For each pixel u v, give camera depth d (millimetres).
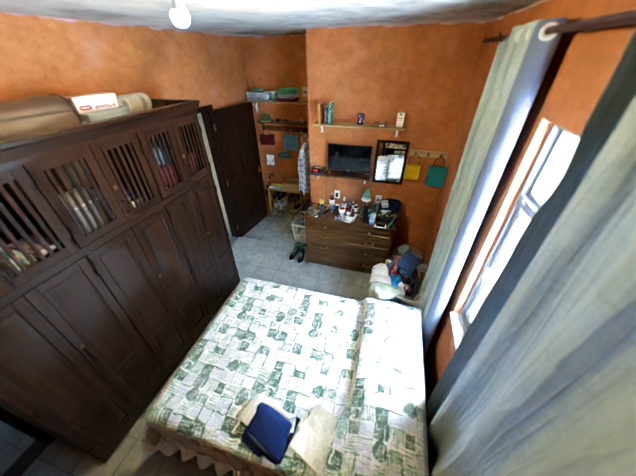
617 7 870
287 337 2199
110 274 1854
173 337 2571
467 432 1160
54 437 2083
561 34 1066
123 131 1784
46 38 1760
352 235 3439
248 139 4142
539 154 1281
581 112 962
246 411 1691
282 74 3926
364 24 2426
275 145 4612
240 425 1677
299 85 3946
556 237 780
